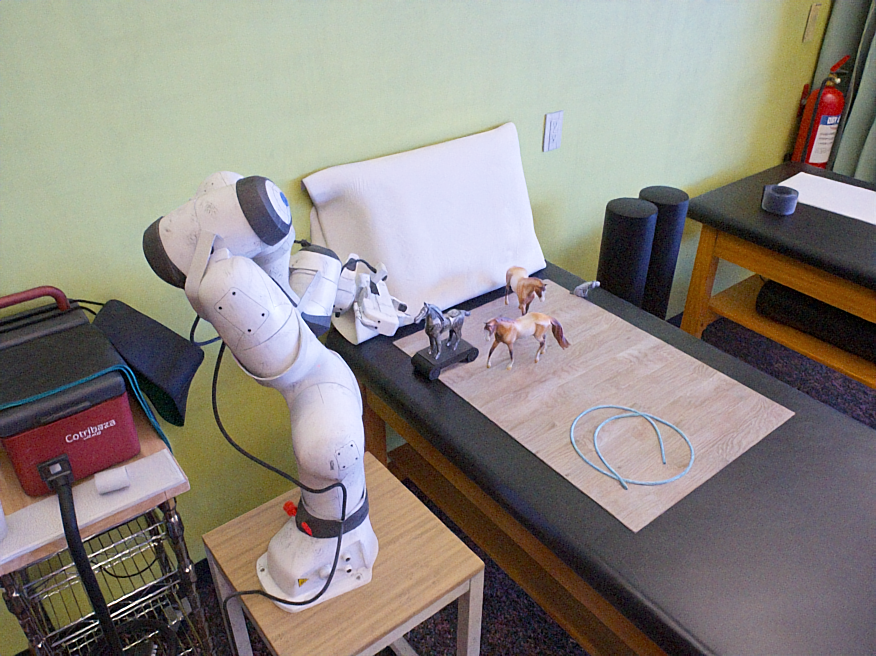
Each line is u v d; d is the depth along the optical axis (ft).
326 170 5.534
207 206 3.227
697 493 4.370
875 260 7.032
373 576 4.165
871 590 3.764
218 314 3.162
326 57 5.205
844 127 9.986
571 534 4.118
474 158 6.092
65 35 4.124
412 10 5.475
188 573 4.626
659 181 8.540
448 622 6.405
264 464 3.686
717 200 8.317
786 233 7.570
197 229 3.211
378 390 5.412
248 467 6.456
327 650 3.763
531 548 4.650
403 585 4.113
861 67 9.494
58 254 4.634
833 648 3.479
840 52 9.486
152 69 4.503
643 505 4.277
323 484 3.752
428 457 5.420
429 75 5.834
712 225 8.123
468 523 5.992
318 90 5.280
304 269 4.496
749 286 9.442
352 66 5.367
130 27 4.320
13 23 3.942
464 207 6.027
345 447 3.397
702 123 8.578
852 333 7.890
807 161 9.873
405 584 4.119
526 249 6.507
